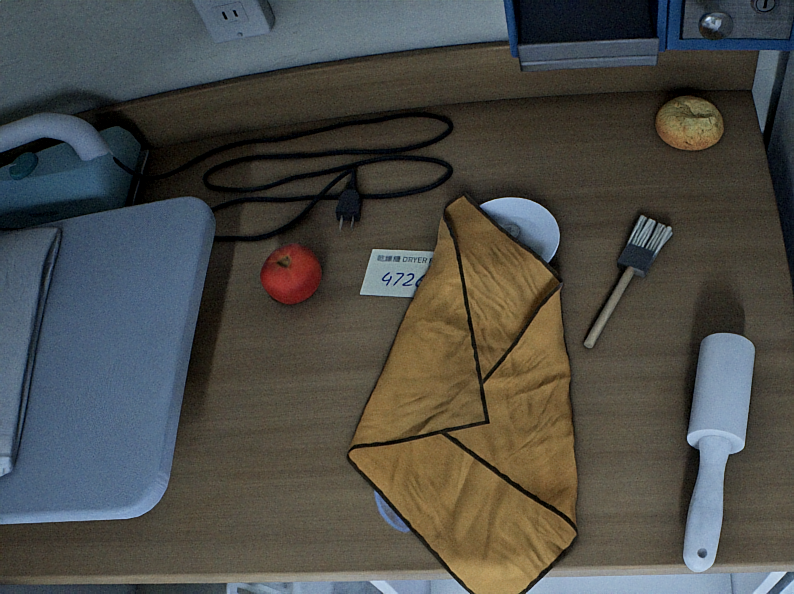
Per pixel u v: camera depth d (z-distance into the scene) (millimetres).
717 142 804
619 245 776
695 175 793
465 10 746
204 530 736
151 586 1570
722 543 673
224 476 751
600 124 829
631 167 805
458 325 765
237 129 888
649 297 753
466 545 698
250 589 1361
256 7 701
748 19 556
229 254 835
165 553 734
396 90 840
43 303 726
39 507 657
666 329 741
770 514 675
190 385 788
